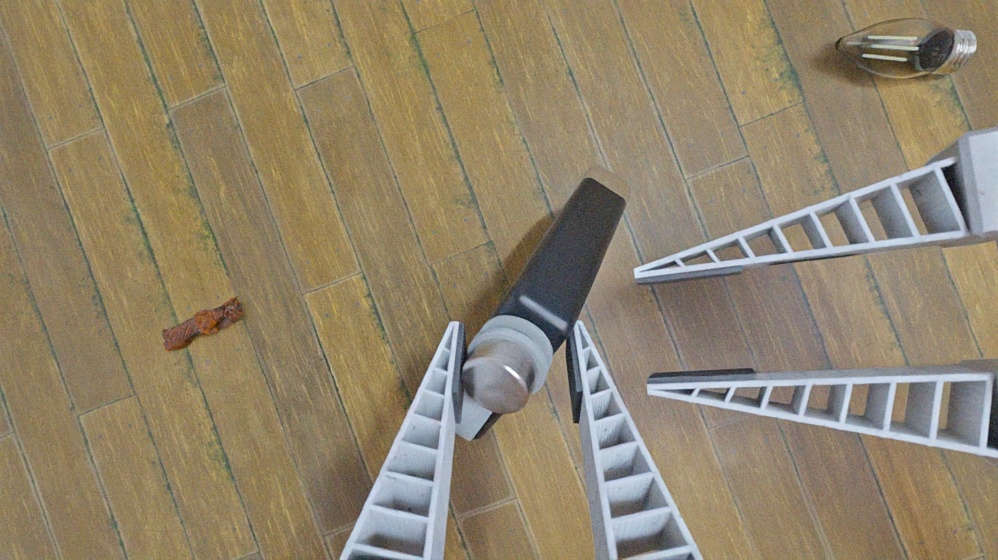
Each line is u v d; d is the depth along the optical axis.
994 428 0.131
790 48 0.347
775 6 0.347
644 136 0.351
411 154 0.359
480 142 0.357
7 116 0.373
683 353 0.350
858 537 0.344
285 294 0.363
